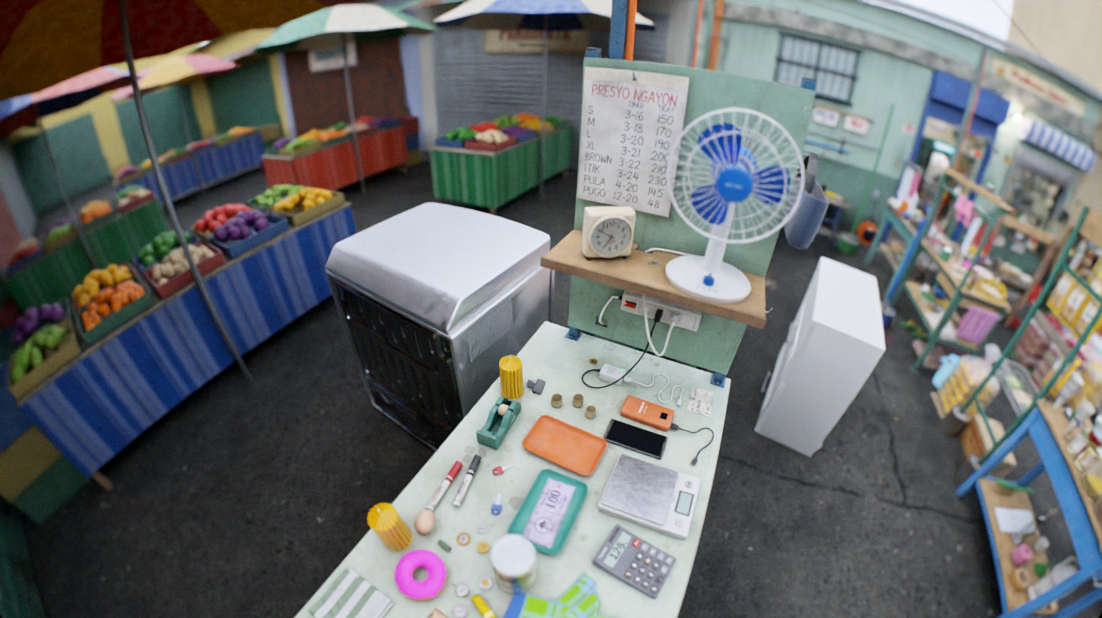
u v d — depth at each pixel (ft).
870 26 9.903
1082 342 2.662
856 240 12.283
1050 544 2.930
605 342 4.152
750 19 11.866
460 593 2.010
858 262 11.884
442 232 5.033
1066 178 7.374
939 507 4.329
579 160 3.132
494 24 13.568
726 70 13.465
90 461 3.576
